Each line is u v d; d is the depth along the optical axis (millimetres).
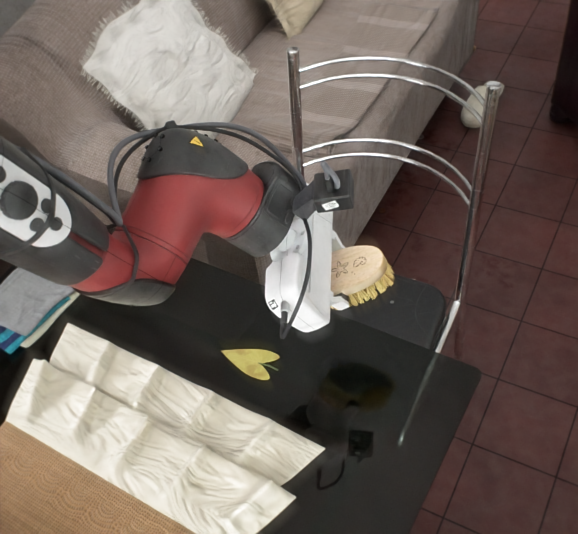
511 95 2525
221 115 1858
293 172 816
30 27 1658
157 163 728
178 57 1776
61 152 1628
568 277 1981
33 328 1100
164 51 1750
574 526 1549
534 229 2110
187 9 1861
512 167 2290
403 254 2110
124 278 678
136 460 948
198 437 961
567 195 2182
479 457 1676
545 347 1846
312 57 2046
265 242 809
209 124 805
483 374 1818
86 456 963
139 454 953
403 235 2159
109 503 916
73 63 1666
